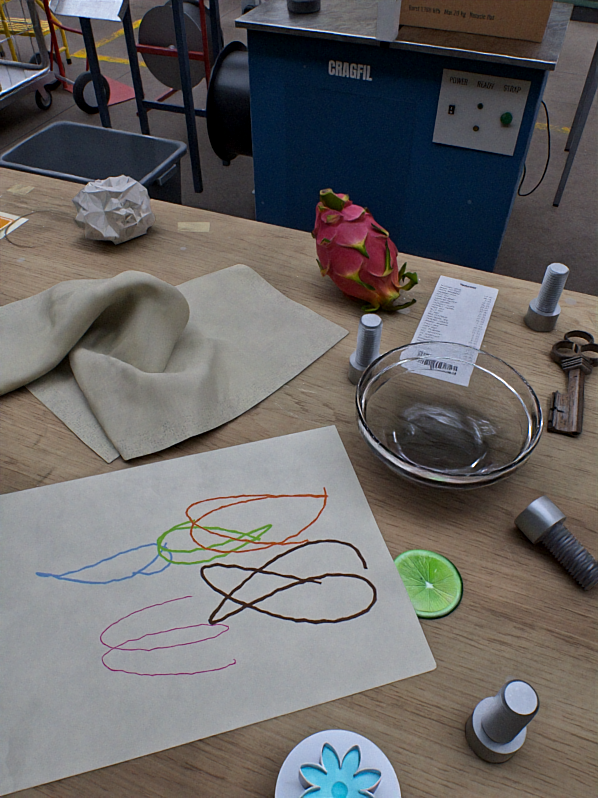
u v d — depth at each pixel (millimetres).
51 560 434
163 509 465
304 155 1963
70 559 435
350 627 403
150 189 2118
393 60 1673
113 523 456
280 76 1818
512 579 429
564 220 2453
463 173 1815
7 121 3069
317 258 696
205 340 566
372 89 1746
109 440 509
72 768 345
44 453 501
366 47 1675
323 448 506
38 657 387
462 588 421
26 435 514
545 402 546
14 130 2995
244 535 450
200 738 357
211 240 720
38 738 355
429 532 454
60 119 3085
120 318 570
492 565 436
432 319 622
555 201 2510
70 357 549
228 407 528
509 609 413
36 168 2094
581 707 370
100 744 353
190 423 499
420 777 344
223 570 431
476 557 440
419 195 1913
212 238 722
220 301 630
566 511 467
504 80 1603
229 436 516
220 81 2053
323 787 306
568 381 564
